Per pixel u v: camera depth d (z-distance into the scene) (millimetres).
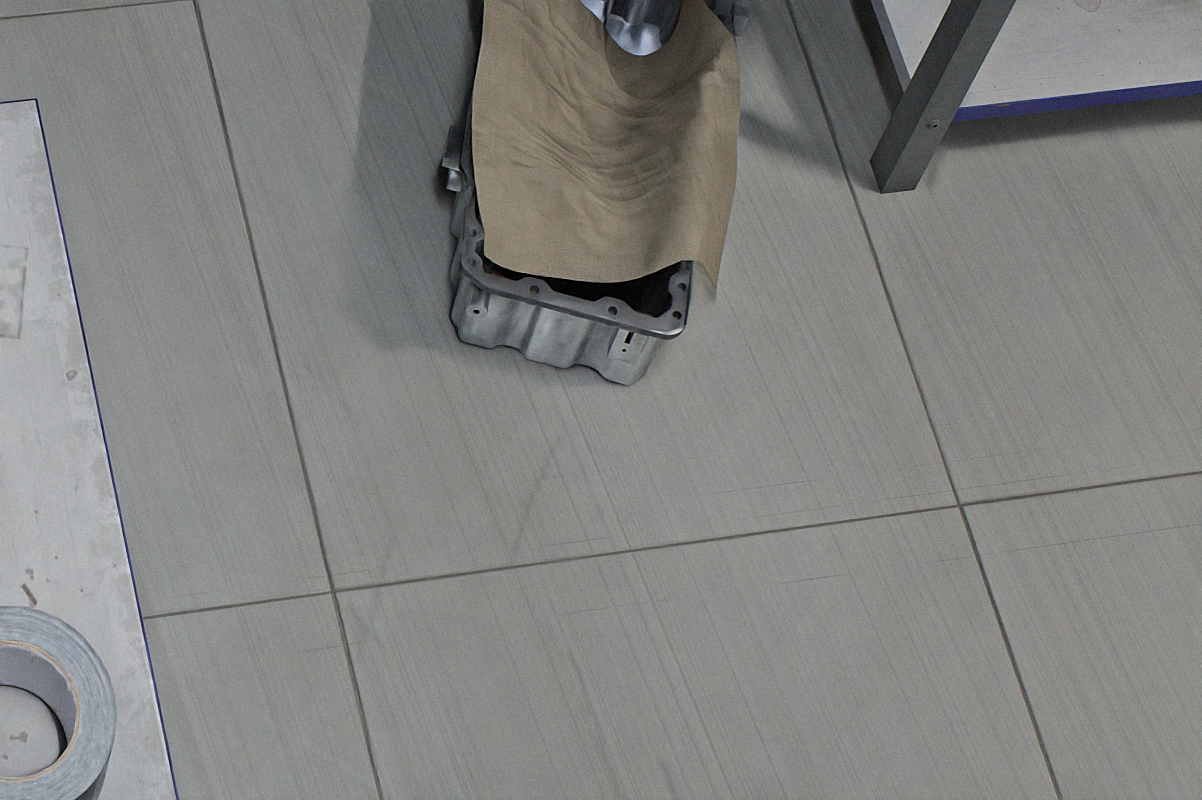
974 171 3060
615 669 2760
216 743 2688
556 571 2801
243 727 2698
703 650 2778
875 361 2942
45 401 1945
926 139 2969
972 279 2998
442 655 2749
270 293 2912
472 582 2787
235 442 2832
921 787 2735
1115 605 2841
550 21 2984
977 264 3007
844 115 3076
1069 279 3009
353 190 2976
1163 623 2837
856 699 2769
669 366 2917
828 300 2970
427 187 2986
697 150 2895
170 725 2692
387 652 2746
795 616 2803
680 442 2878
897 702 2772
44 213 2012
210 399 2851
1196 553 2876
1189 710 2797
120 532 1906
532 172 2877
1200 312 3006
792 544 2838
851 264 2993
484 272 2810
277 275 2922
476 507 2824
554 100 2955
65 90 2999
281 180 2974
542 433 2868
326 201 2967
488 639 2761
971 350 2959
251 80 3026
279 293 2913
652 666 2765
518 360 2903
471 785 2693
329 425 2850
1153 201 3064
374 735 2706
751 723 2748
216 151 2982
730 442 2884
